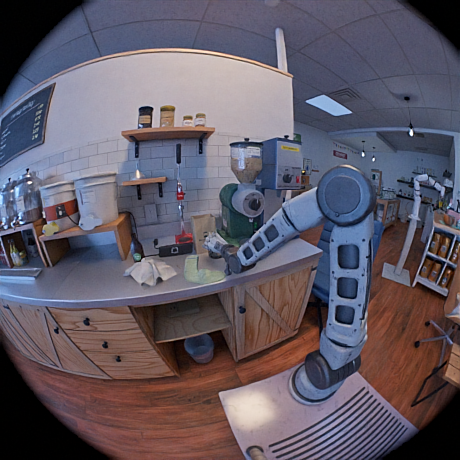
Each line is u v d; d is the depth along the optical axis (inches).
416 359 18.99
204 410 20.38
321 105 110.91
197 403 22.14
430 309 35.07
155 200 36.90
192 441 10.44
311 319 51.58
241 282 25.32
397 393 12.26
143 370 22.67
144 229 36.85
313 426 7.32
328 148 200.27
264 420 9.51
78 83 15.93
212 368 33.76
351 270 9.81
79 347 14.41
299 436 6.27
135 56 21.28
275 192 40.67
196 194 41.21
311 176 198.77
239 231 37.58
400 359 23.09
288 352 39.11
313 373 11.21
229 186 36.68
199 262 28.71
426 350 19.20
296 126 168.40
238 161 28.69
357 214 9.04
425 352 18.79
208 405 22.04
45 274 15.01
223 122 38.90
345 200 9.49
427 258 48.59
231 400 12.64
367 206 8.47
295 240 38.76
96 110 22.78
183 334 27.03
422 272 50.08
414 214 56.87
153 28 25.15
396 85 45.27
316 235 134.38
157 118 31.42
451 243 35.51
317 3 14.63
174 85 29.98
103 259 25.88
